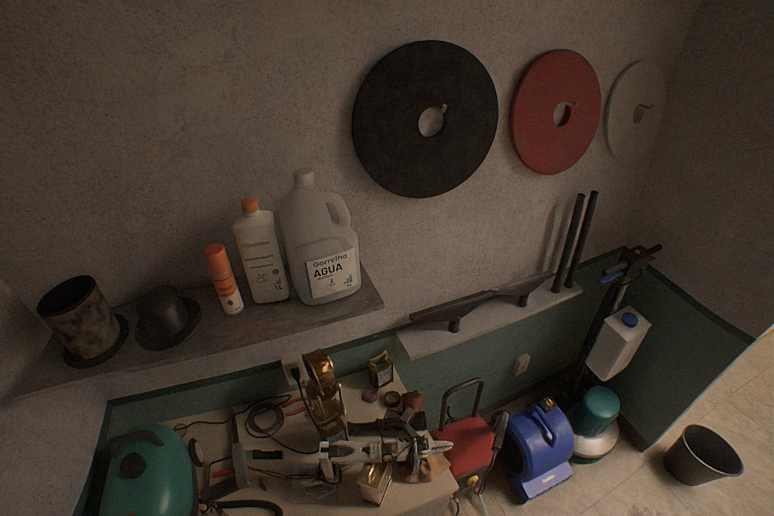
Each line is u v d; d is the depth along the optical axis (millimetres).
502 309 1396
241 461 1013
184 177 775
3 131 564
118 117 640
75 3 513
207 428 1137
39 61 534
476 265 1304
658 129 1331
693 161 1212
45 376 650
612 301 1590
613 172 1351
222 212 858
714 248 1203
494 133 996
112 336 730
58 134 601
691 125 1181
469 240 1224
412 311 1303
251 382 1200
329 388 1119
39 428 699
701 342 1318
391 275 1174
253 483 983
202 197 818
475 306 1296
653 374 1600
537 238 1361
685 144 1227
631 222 1616
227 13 624
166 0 562
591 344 1687
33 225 665
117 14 542
